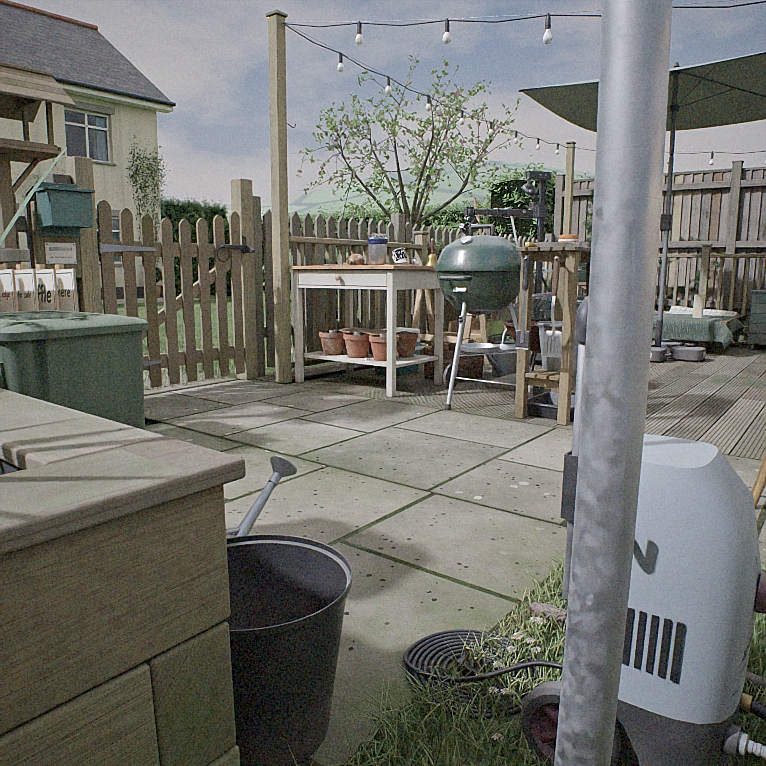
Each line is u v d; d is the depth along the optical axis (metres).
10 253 2.345
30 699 0.496
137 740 0.582
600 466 0.470
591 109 5.220
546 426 2.816
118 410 1.240
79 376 1.166
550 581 1.298
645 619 0.767
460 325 3.173
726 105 5.079
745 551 0.736
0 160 2.522
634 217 0.432
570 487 0.824
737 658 0.747
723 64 4.280
